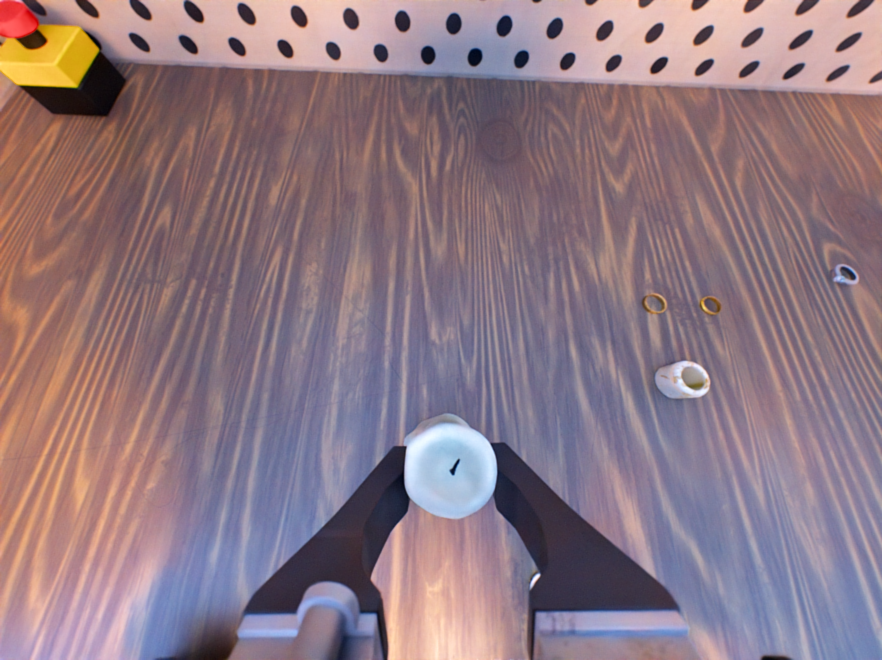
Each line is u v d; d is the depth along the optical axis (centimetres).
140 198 31.4
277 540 21.8
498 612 20.9
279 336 26.9
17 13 28.4
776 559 22.4
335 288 28.6
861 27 33.7
